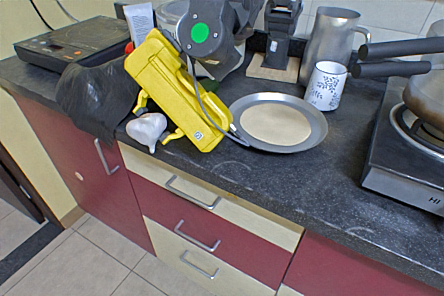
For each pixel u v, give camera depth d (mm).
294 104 635
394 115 505
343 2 726
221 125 408
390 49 326
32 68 812
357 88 747
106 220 1235
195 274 1030
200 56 323
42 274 1187
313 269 582
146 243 1120
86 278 1178
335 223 420
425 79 409
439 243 395
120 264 1229
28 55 783
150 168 693
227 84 750
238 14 345
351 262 501
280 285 715
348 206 445
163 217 848
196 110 418
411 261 376
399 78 629
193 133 426
